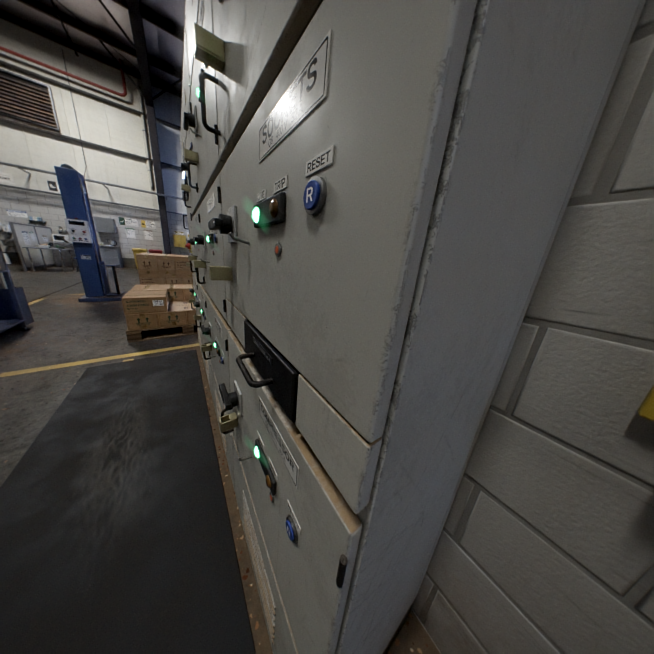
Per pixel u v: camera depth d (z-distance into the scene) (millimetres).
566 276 342
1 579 662
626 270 296
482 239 167
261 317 354
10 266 6641
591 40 188
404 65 111
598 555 341
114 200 8108
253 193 330
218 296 743
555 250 349
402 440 188
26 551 724
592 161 312
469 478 496
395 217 123
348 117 147
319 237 190
